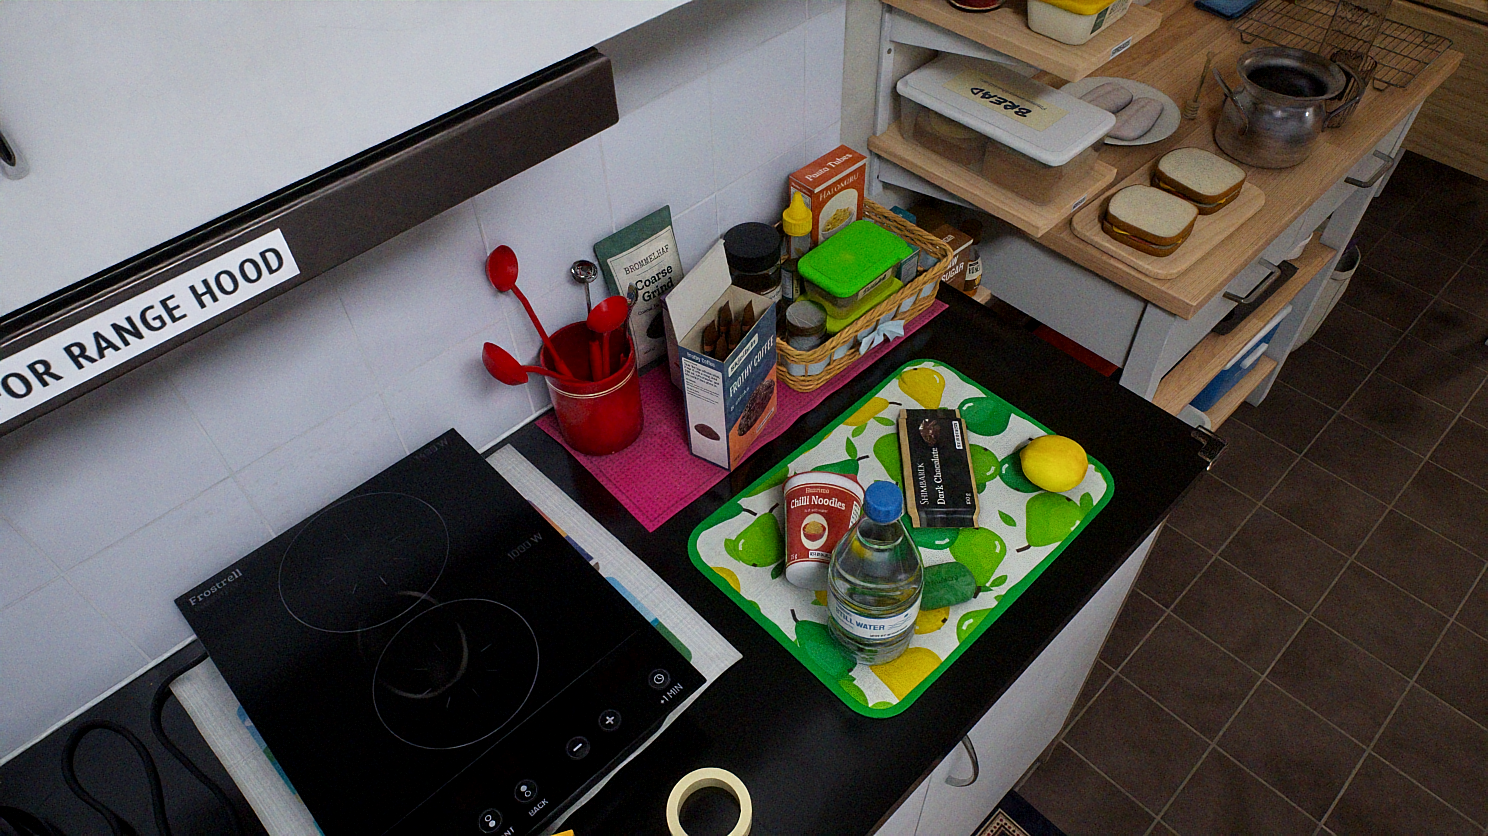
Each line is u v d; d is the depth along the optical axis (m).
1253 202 1.412
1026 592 0.989
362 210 0.488
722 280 1.024
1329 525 2.116
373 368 0.956
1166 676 1.894
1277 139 1.444
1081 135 1.201
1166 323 1.357
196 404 0.843
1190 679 1.888
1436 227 2.774
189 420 0.846
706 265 0.991
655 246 1.112
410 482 1.011
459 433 1.089
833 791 0.862
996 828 1.704
